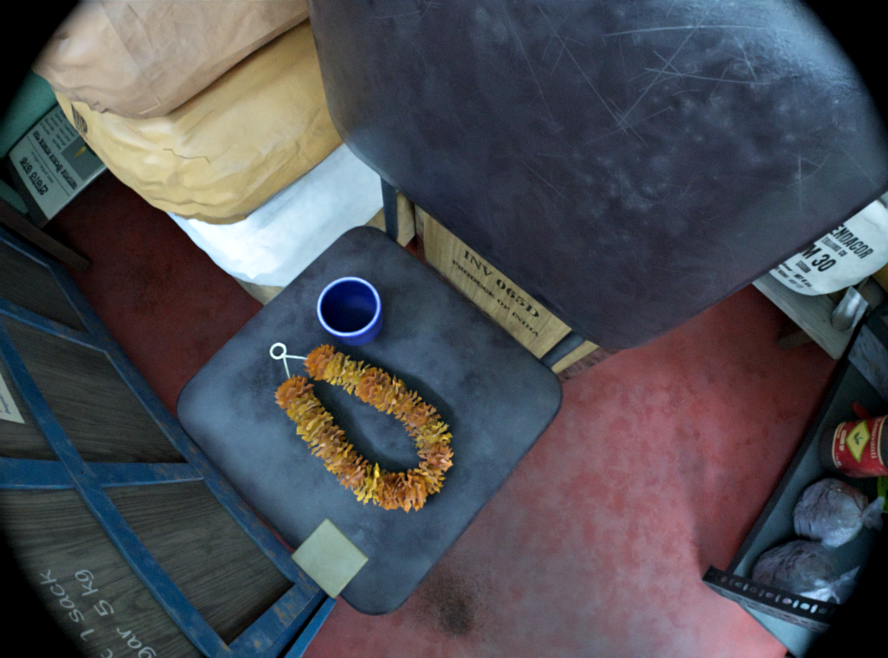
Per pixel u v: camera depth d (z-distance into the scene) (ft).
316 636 2.836
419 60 0.790
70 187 3.008
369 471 1.557
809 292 3.116
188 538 2.148
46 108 3.243
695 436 3.333
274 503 1.597
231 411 1.681
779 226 0.562
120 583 1.480
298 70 1.612
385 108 0.984
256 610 2.106
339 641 2.833
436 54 0.749
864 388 3.221
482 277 3.037
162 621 1.503
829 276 2.811
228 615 1.884
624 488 3.204
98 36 0.917
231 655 1.625
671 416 3.376
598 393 3.413
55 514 1.454
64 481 1.623
